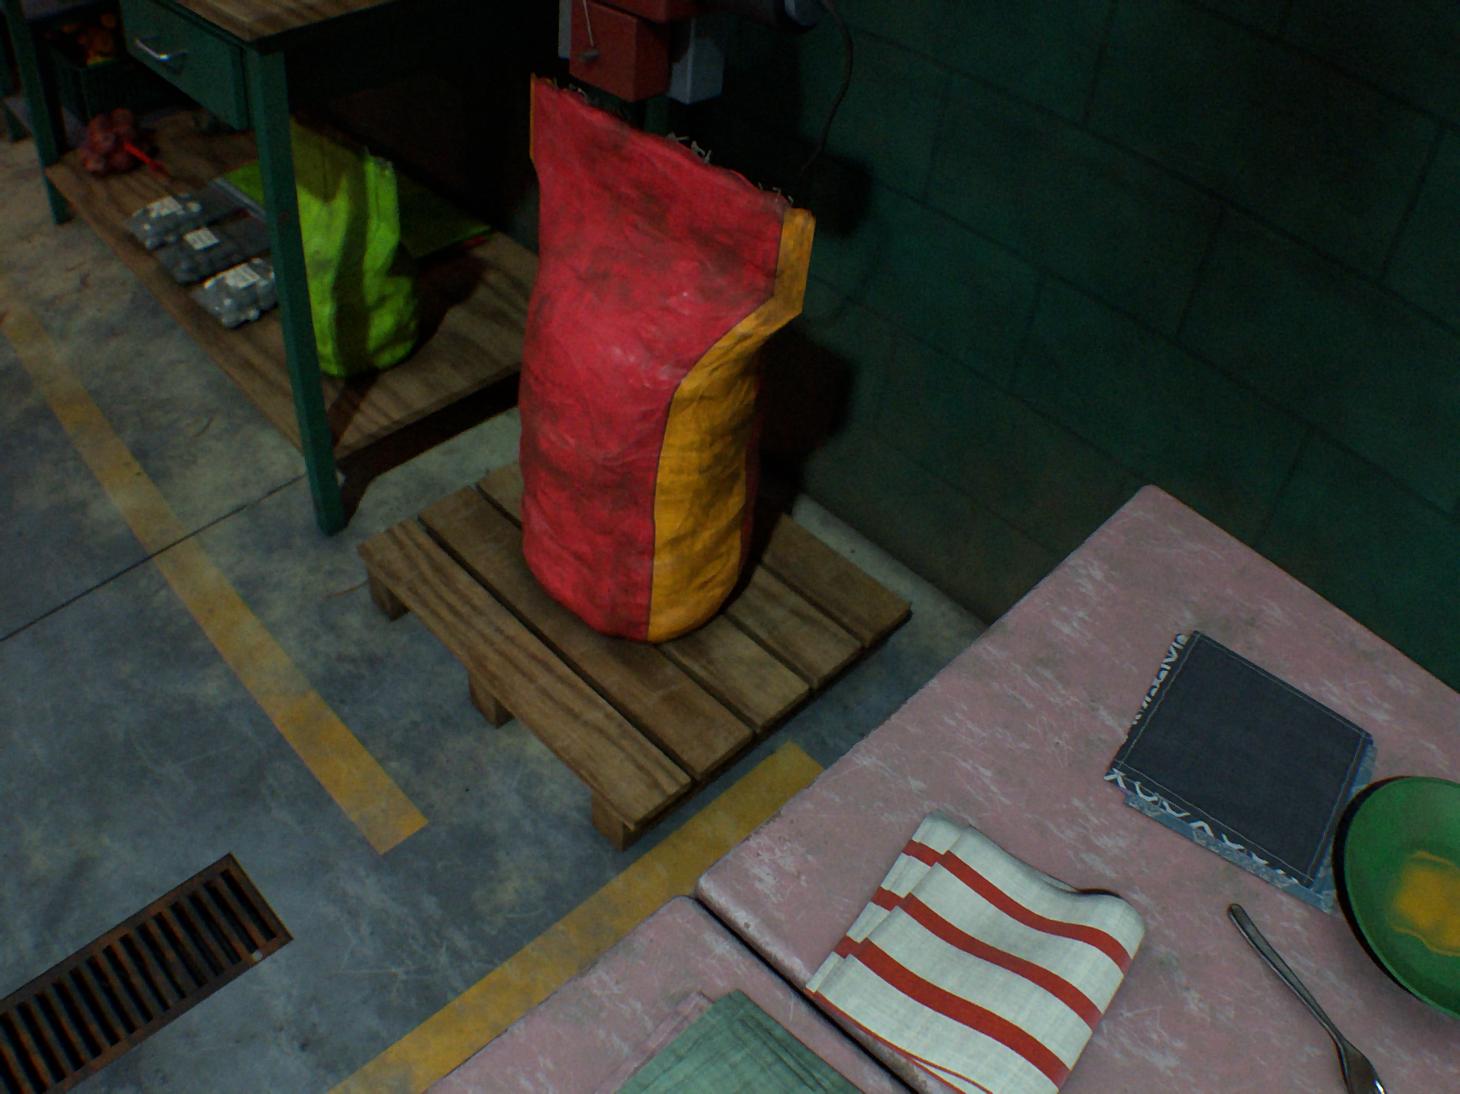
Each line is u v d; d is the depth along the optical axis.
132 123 2.298
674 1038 0.567
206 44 1.335
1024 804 0.699
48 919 1.256
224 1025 1.205
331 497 1.754
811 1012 0.589
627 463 1.338
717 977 0.598
